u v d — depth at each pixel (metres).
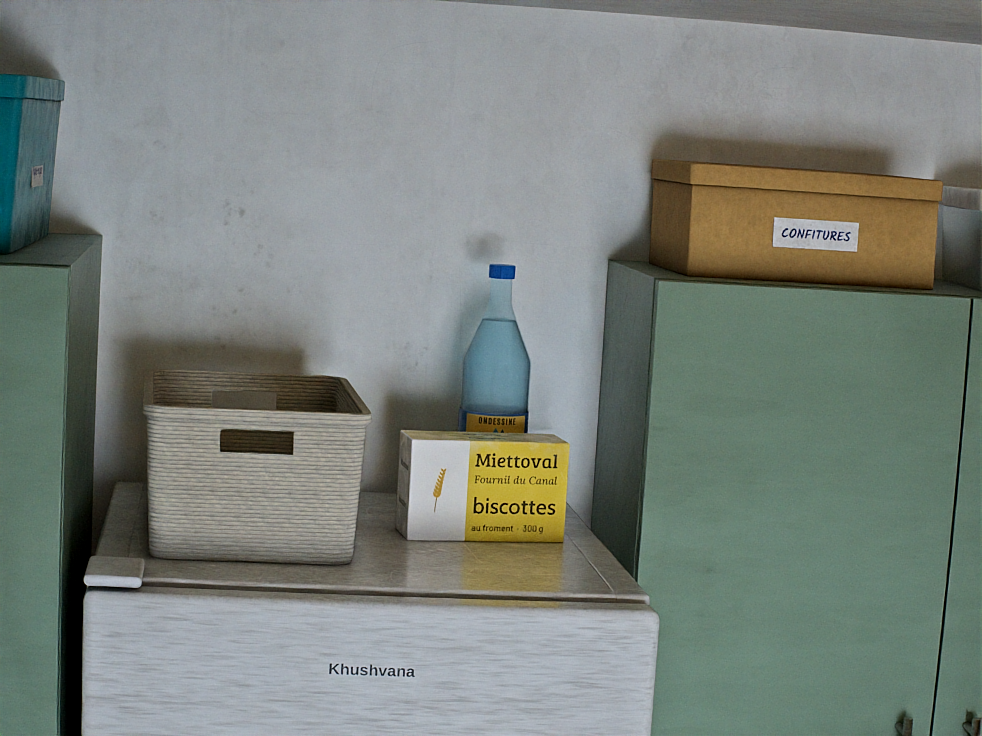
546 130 2.821
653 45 2.825
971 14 2.300
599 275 2.853
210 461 2.292
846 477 2.579
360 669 2.180
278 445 2.622
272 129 2.778
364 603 2.180
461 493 2.507
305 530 2.321
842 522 2.586
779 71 2.850
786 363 2.553
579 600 2.265
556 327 2.854
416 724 2.194
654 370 2.535
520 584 2.294
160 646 2.152
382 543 2.474
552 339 2.855
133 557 2.303
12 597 2.224
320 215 2.799
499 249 2.832
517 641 2.196
